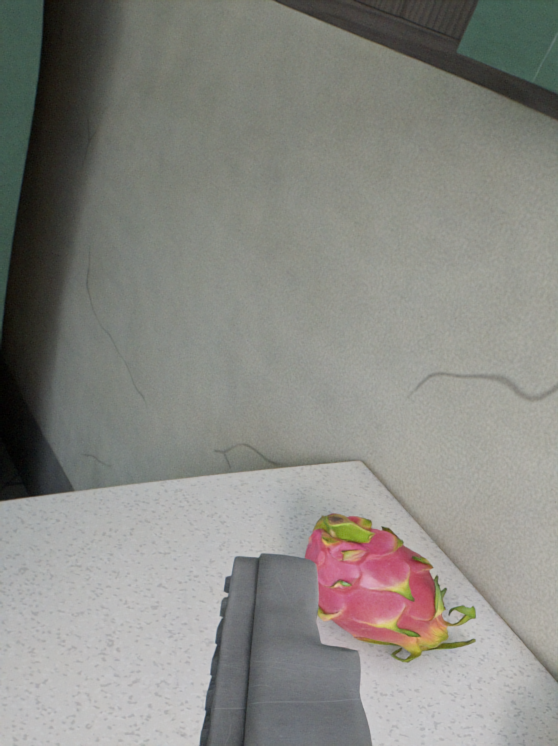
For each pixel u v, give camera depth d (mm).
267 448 914
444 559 715
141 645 585
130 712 550
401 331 686
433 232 618
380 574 578
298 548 681
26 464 1732
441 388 671
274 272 805
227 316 902
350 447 793
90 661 566
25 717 527
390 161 624
